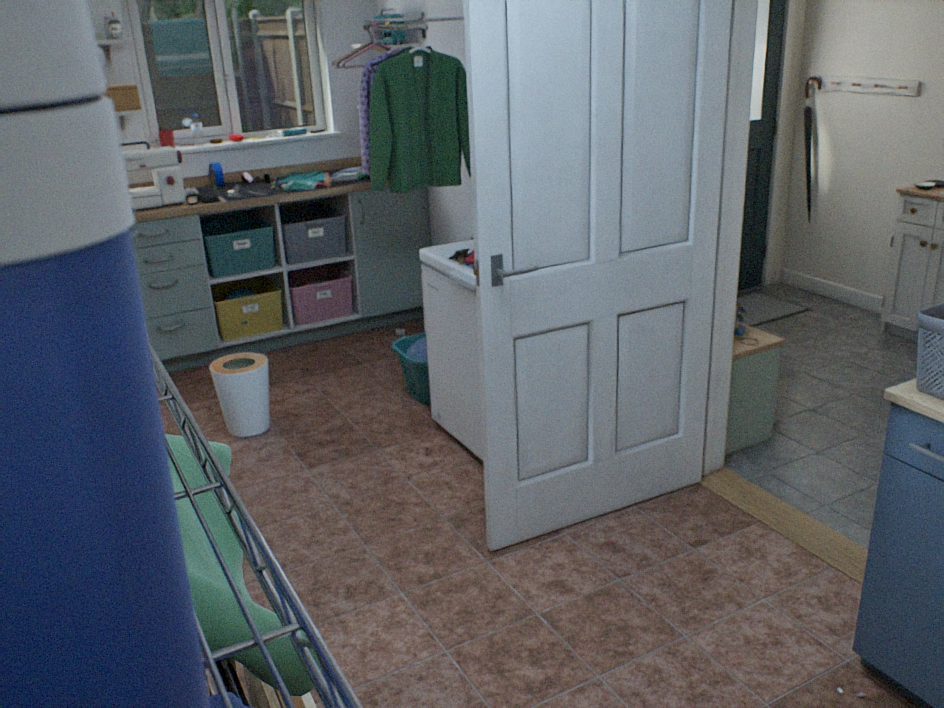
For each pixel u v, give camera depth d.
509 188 2.621
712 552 3.000
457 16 4.340
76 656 0.255
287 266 4.843
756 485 3.392
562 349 2.907
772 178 5.465
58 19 0.210
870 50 4.846
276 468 3.682
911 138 4.744
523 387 2.886
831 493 3.323
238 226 5.084
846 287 5.332
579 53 2.579
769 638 2.587
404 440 3.876
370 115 4.055
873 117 4.921
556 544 3.083
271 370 4.704
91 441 0.238
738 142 3.026
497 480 2.954
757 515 3.196
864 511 3.198
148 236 4.389
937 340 2.018
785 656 2.513
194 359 4.778
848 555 2.945
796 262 5.647
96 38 4.294
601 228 2.817
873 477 3.419
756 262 5.636
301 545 3.140
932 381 2.061
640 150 2.793
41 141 0.208
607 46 2.611
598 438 3.106
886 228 5.004
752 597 2.767
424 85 4.139
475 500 3.381
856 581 2.820
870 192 5.046
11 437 0.225
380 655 2.586
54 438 0.231
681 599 2.772
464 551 3.066
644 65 2.697
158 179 4.404
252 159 5.079
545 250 2.748
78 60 0.217
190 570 0.723
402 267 5.151
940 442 2.032
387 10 4.772
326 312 5.060
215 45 4.926
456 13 4.342
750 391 3.587
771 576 2.863
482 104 2.484
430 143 4.248
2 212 0.206
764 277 5.703
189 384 4.568
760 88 5.203
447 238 4.997
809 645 2.551
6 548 0.234
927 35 4.535
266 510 3.372
